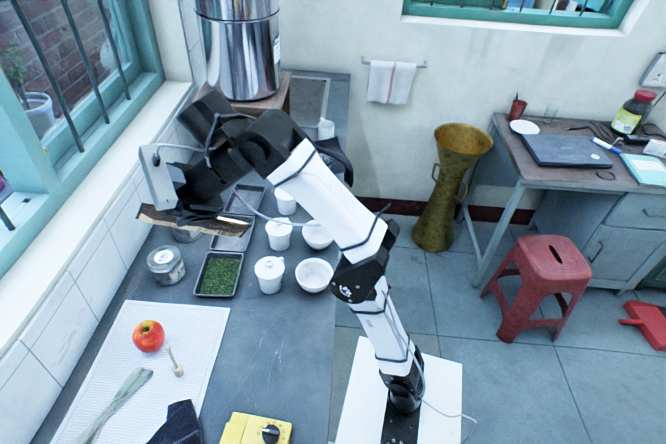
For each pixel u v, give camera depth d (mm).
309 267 1055
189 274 1055
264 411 816
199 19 1134
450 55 1916
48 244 846
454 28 1836
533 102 2043
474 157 1927
